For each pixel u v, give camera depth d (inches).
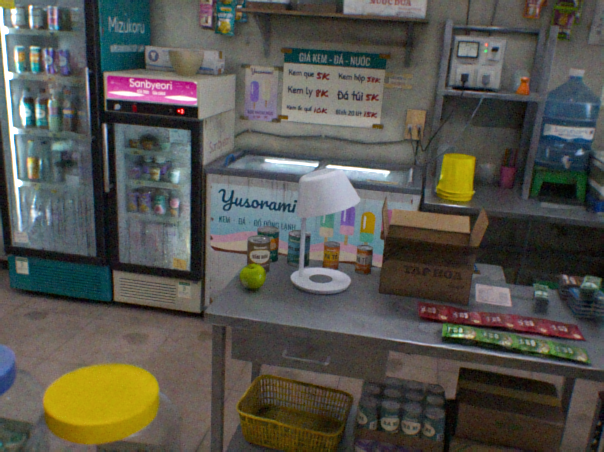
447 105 127.60
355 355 63.87
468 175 112.27
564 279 74.82
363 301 70.58
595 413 80.67
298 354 65.17
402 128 130.82
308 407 86.00
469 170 112.06
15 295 134.90
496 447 69.32
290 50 130.33
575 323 68.34
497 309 70.73
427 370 114.64
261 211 117.57
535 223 131.30
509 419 68.47
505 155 124.74
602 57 119.25
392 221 79.17
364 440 72.36
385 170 131.31
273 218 117.51
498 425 69.00
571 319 69.31
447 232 77.56
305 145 136.09
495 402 69.98
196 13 132.11
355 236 115.35
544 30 118.48
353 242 115.78
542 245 132.41
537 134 113.42
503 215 108.41
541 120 112.56
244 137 138.30
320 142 135.22
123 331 122.02
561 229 130.61
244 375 109.05
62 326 122.47
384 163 131.56
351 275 78.17
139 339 119.29
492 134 127.57
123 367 26.00
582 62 120.20
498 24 121.11
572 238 130.72
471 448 69.76
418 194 110.63
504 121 126.34
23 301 132.27
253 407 82.63
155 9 133.59
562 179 116.67
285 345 65.15
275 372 110.66
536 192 117.98
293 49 130.18
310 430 73.38
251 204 117.54
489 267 123.48
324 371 65.16
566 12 116.24
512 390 72.54
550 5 118.32
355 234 115.23
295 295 71.04
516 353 60.71
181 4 132.16
